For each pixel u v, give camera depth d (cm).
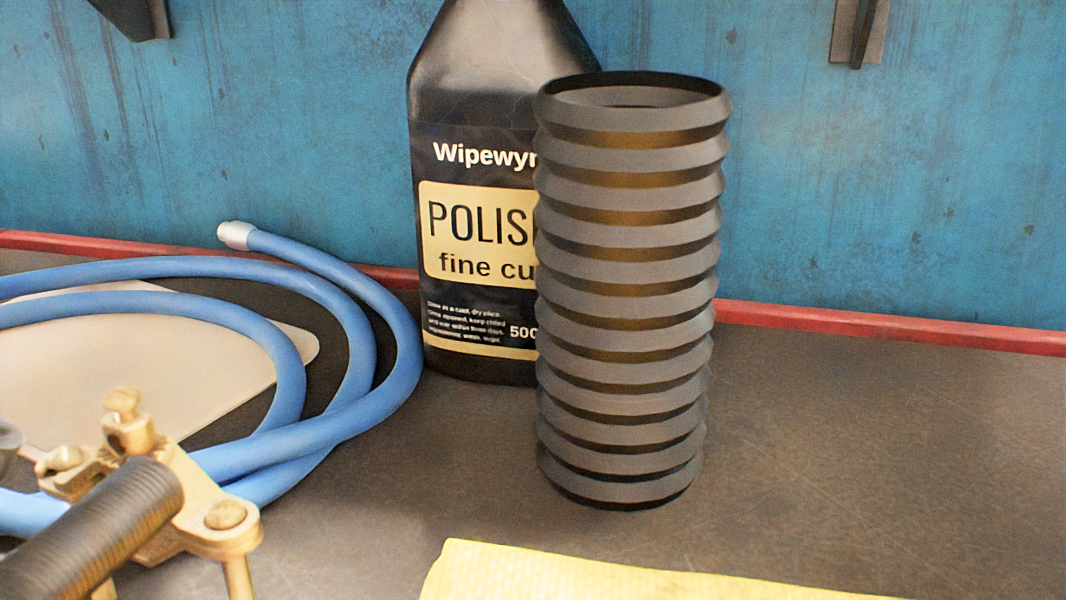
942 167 45.1
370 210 54.6
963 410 39.5
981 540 31.8
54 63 56.1
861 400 40.3
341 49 50.8
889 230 47.1
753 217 48.7
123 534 20.0
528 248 38.3
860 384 41.6
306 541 32.2
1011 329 44.5
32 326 47.7
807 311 46.6
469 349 41.2
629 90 32.7
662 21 45.6
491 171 37.2
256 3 50.9
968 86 43.3
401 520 33.1
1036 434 37.8
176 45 53.4
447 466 36.1
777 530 32.4
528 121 36.0
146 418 24.8
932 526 32.5
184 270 53.0
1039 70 42.2
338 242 56.2
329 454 37.0
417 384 42.1
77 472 25.6
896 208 46.5
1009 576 30.2
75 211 60.5
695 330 30.7
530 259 38.5
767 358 44.0
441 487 34.9
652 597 27.2
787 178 47.3
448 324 41.0
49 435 38.3
